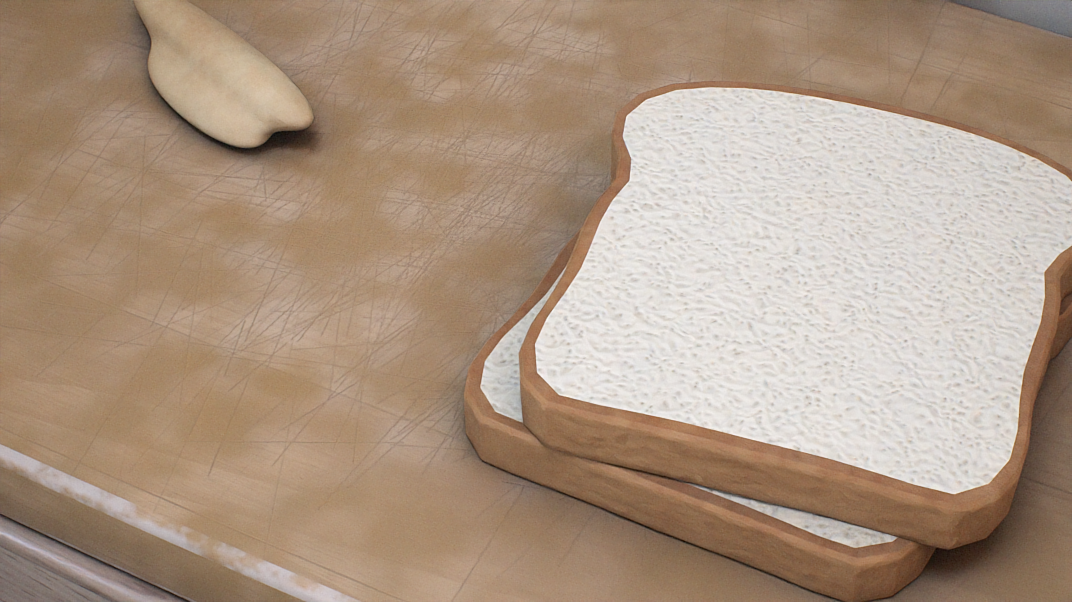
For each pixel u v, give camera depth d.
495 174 0.486
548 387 0.397
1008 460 0.383
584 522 0.406
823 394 0.394
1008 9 0.551
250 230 0.472
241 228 0.473
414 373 0.437
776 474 0.385
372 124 0.501
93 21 0.537
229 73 0.494
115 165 0.491
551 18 0.533
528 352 0.404
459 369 0.438
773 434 0.387
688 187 0.440
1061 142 0.494
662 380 0.397
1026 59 0.519
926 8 0.536
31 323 0.450
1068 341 0.442
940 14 0.534
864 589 0.386
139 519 0.409
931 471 0.380
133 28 0.534
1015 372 0.399
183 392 0.434
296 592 0.396
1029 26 0.530
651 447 0.392
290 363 0.440
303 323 0.449
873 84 0.511
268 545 0.402
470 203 0.478
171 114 0.506
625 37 0.526
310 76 0.516
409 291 0.456
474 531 0.404
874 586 0.386
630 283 0.418
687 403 0.393
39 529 0.431
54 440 0.424
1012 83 0.511
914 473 0.380
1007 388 0.396
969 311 0.411
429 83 0.513
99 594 0.428
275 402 0.431
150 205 0.480
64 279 0.461
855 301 0.413
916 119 0.458
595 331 0.408
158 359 0.441
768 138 0.453
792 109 0.461
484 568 0.397
